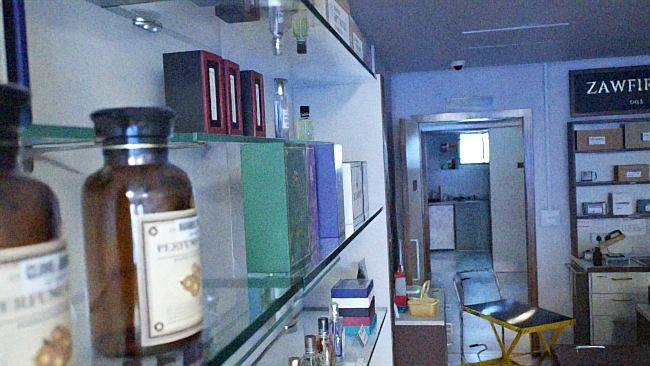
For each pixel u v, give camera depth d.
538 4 3.024
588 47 4.461
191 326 0.479
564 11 3.212
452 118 5.331
